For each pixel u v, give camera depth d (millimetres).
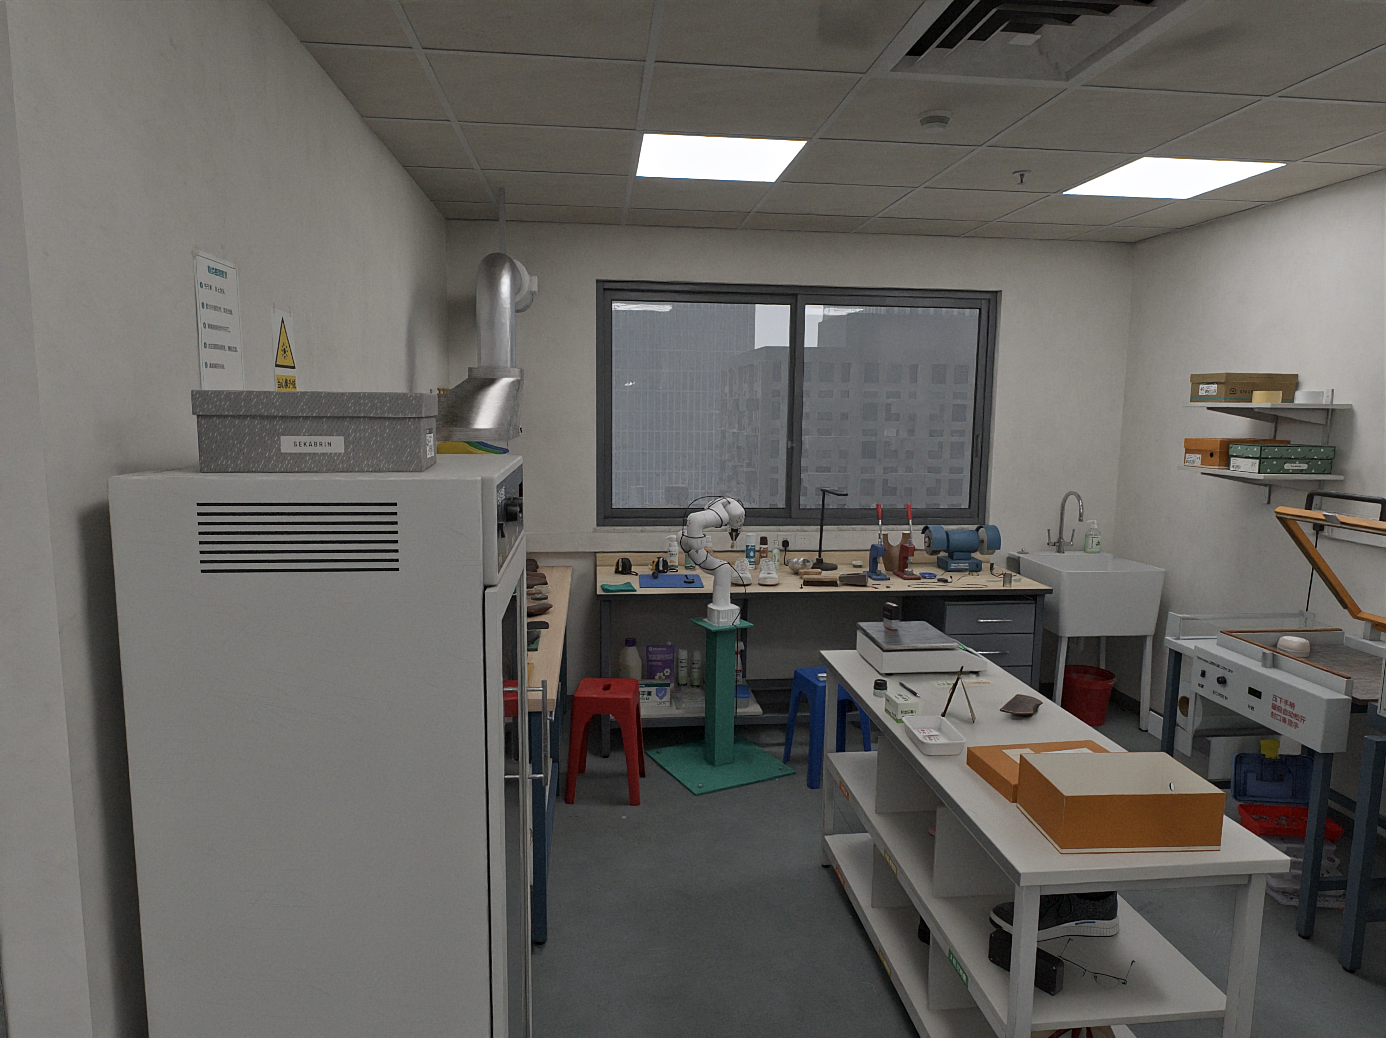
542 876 2693
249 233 1901
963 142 3026
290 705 1320
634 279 4554
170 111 1547
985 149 3105
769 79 2458
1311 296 3647
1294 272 3735
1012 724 2436
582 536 4661
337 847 1356
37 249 1176
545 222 4451
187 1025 1366
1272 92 2513
